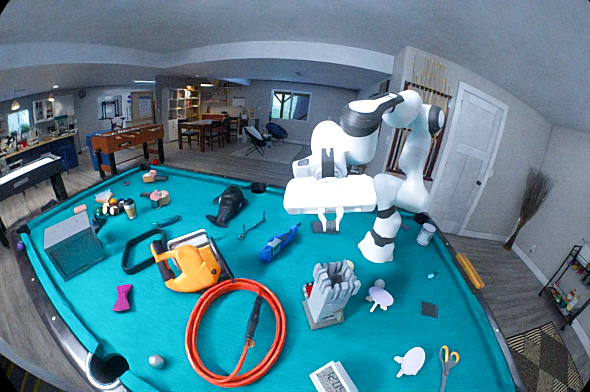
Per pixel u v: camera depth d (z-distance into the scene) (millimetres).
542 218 1451
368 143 429
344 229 1011
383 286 625
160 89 4669
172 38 1773
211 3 1080
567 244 884
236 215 1006
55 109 2452
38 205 1303
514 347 622
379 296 556
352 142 437
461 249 2022
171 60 2471
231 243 799
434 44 1280
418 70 1647
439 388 263
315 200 397
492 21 537
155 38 1633
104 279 441
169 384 247
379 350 417
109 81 3701
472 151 1853
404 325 492
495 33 628
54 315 197
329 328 492
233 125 7111
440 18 830
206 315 470
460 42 1018
